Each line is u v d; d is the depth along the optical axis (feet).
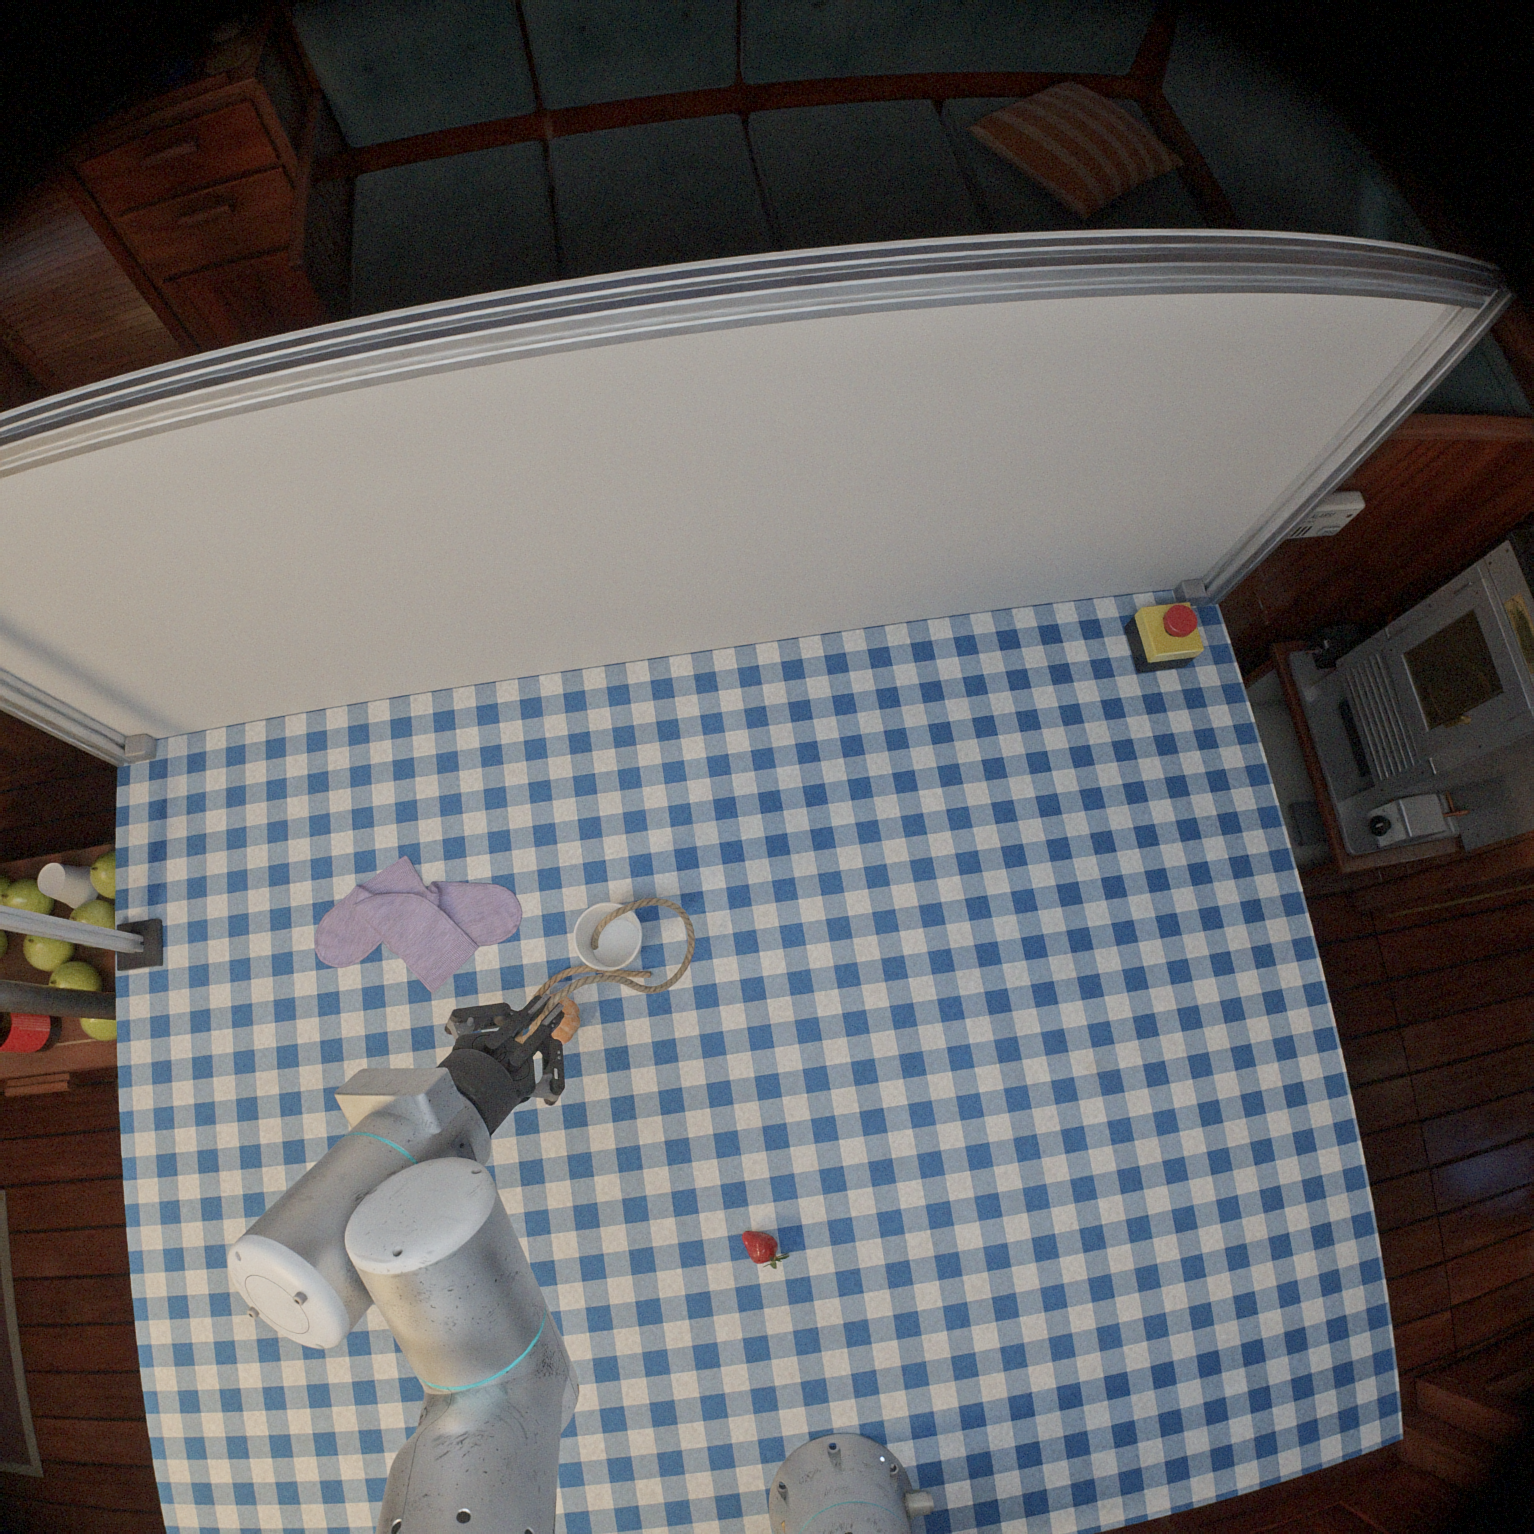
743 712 3.522
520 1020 2.635
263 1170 3.169
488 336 1.748
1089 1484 2.874
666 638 3.428
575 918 3.354
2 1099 5.901
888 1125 3.167
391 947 3.336
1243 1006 3.229
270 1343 3.031
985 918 3.323
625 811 3.442
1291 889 3.322
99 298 5.602
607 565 2.862
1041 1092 3.180
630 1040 3.251
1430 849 4.908
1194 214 5.688
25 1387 5.429
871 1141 3.156
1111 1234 3.065
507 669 3.484
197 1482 2.914
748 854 3.395
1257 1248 3.036
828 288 1.754
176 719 3.413
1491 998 5.846
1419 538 4.139
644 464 2.390
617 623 3.253
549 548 2.717
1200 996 3.242
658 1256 3.084
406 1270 1.613
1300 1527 4.783
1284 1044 3.194
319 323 6.379
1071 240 1.769
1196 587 3.513
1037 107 5.524
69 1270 5.631
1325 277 1.819
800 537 2.867
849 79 6.045
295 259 4.816
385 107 5.538
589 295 1.755
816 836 3.405
